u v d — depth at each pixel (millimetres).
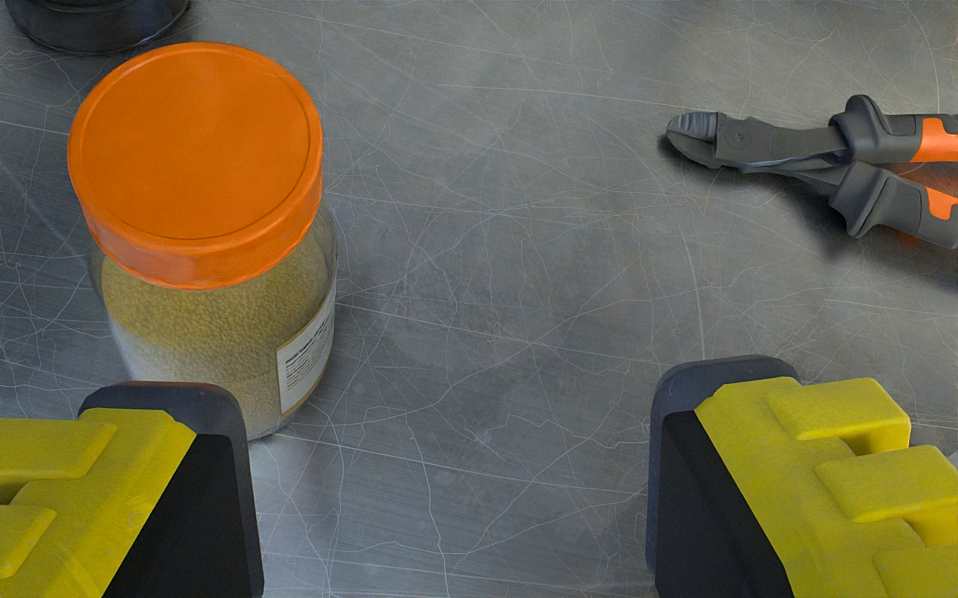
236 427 84
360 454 319
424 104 396
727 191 414
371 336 341
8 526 65
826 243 414
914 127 431
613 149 409
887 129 424
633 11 451
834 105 455
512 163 393
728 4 469
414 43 409
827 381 380
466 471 326
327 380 329
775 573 69
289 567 295
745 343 379
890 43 486
